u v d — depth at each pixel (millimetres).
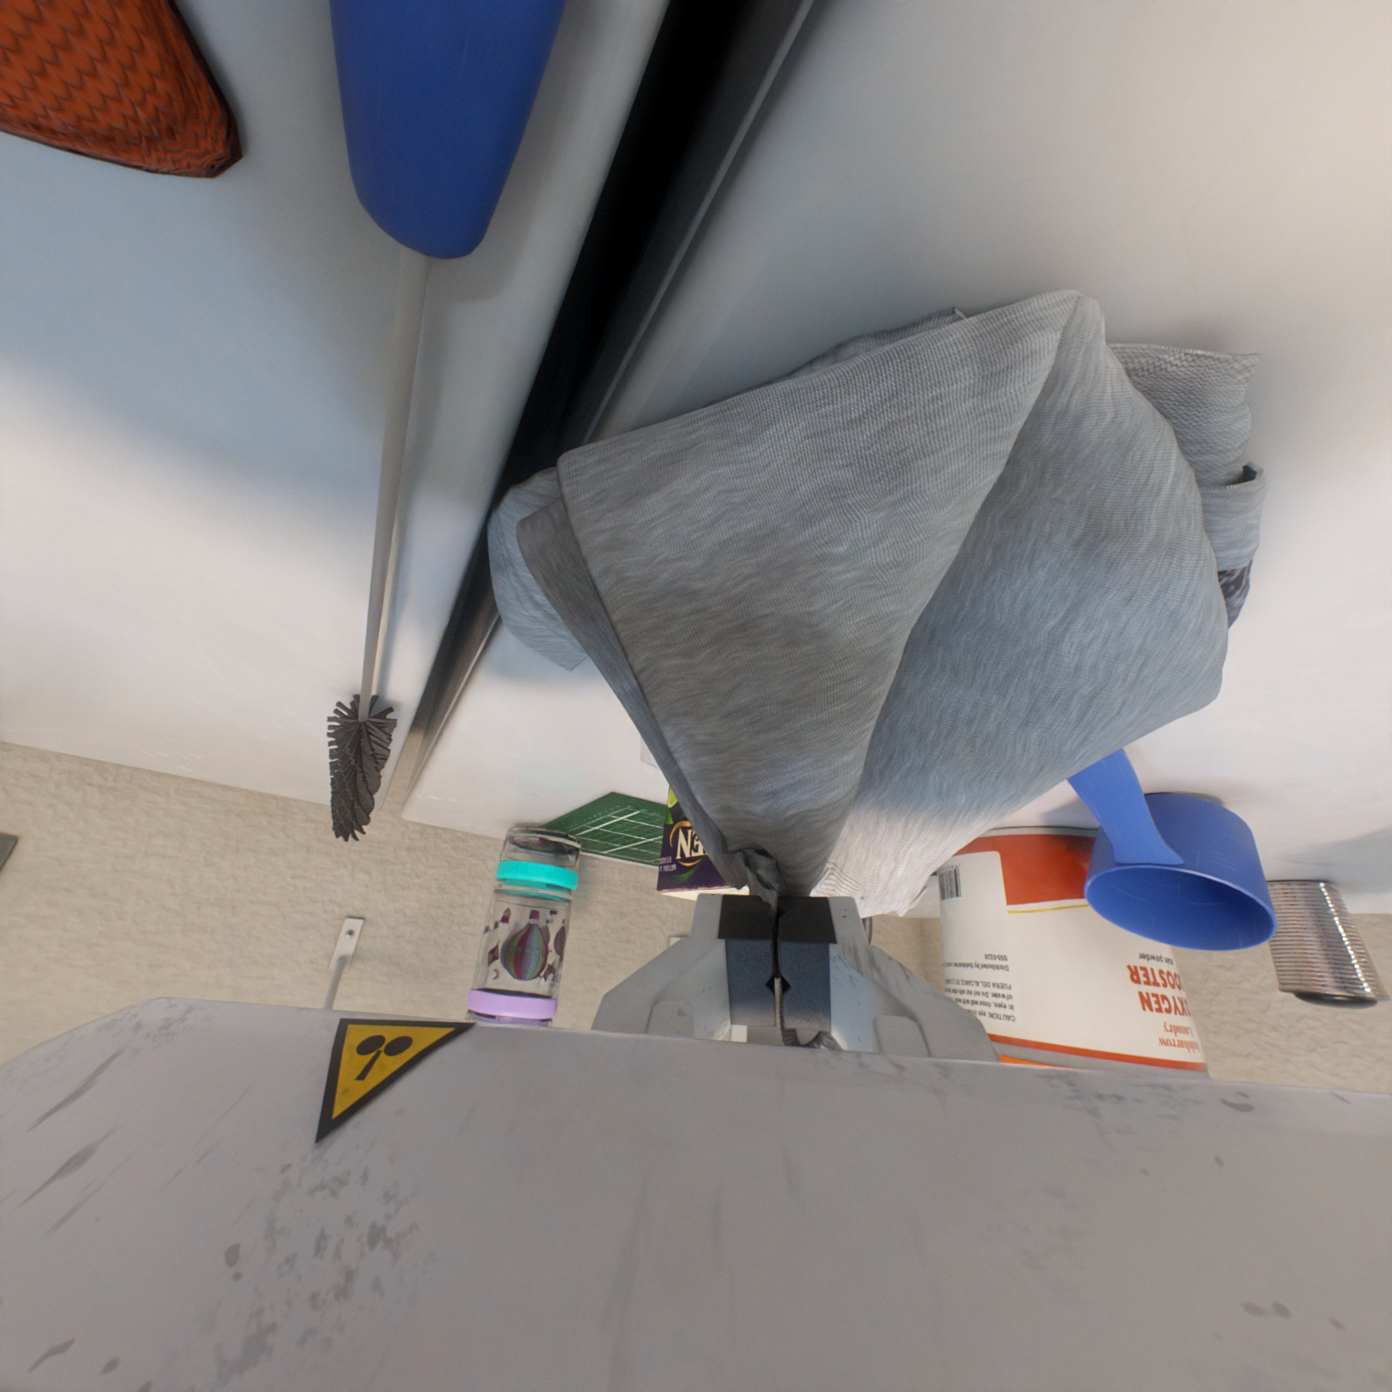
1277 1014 569
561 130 72
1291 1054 554
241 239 88
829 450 83
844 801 105
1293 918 357
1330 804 243
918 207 75
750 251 82
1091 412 85
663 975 88
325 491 137
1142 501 94
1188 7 58
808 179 74
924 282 82
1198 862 222
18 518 161
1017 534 107
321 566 166
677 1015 79
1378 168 67
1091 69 62
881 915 916
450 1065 64
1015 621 117
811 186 74
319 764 377
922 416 78
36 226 89
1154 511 95
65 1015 468
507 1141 55
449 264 87
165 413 121
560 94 69
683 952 94
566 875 463
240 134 76
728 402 93
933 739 128
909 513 82
